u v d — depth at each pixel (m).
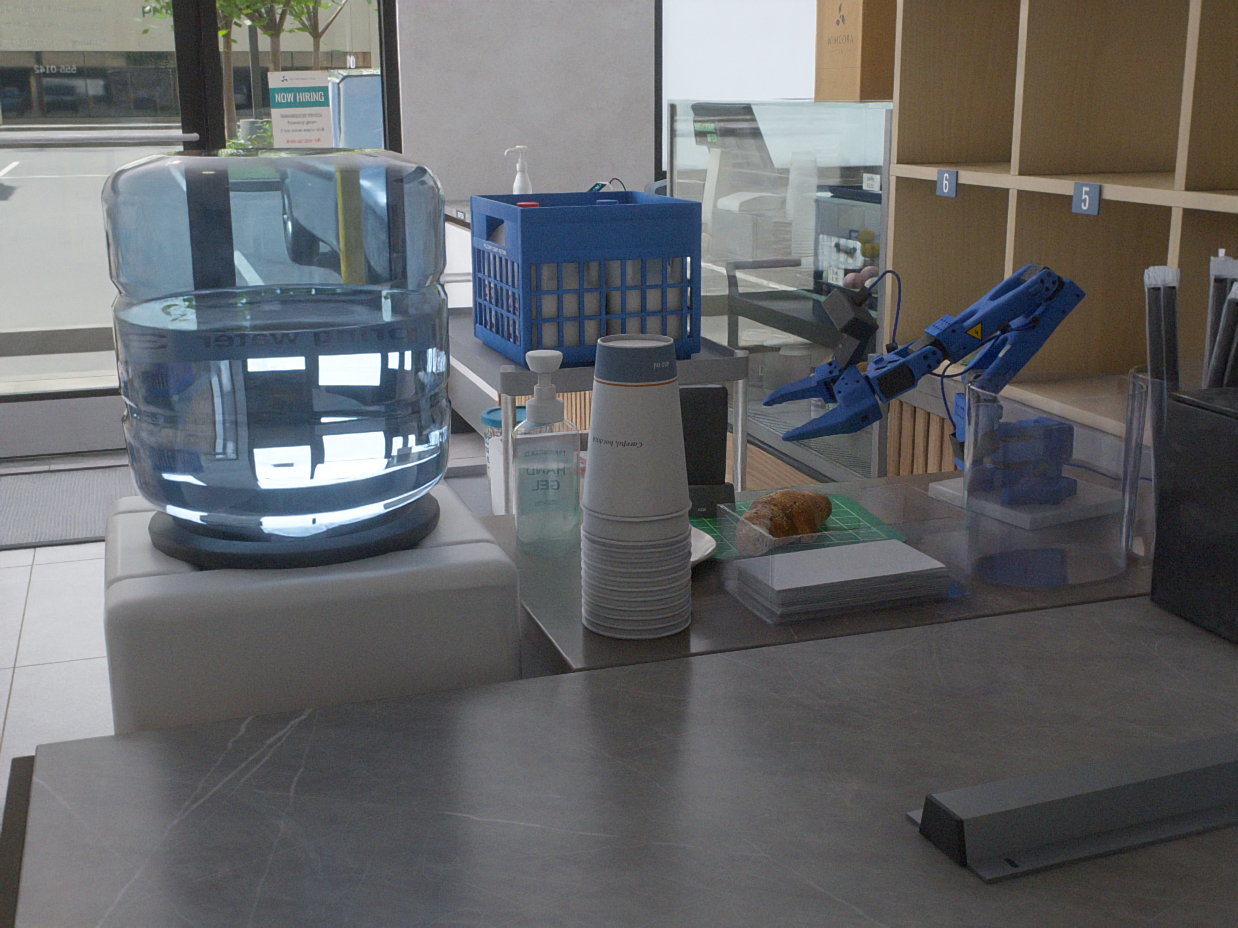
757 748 0.942
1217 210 1.578
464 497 3.032
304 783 0.898
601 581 1.157
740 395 2.542
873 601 1.224
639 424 1.120
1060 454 1.505
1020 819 0.809
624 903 0.764
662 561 1.147
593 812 0.860
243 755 0.936
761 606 1.228
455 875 0.792
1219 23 1.589
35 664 3.474
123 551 1.156
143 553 1.151
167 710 1.065
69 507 4.759
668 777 0.903
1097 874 0.789
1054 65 1.904
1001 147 2.277
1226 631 1.117
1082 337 2.018
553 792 0.885
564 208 2.463
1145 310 2.041
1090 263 1.994
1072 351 2.018
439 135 5.496
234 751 0.942
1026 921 0.745
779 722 0.980
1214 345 1.306
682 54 5.809
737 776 0.904
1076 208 1.805
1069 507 1.458
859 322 1.399
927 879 0.785
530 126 5.598
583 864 0.802
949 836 0.803
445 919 0.750
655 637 1.157
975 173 2.019
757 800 0.873
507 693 1.030
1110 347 2.037
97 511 4.712
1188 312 1.666
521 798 0.877
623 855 0.811
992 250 2.315
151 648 1.050
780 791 0.884
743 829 0.839
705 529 1.432
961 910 0.756
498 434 3.005
